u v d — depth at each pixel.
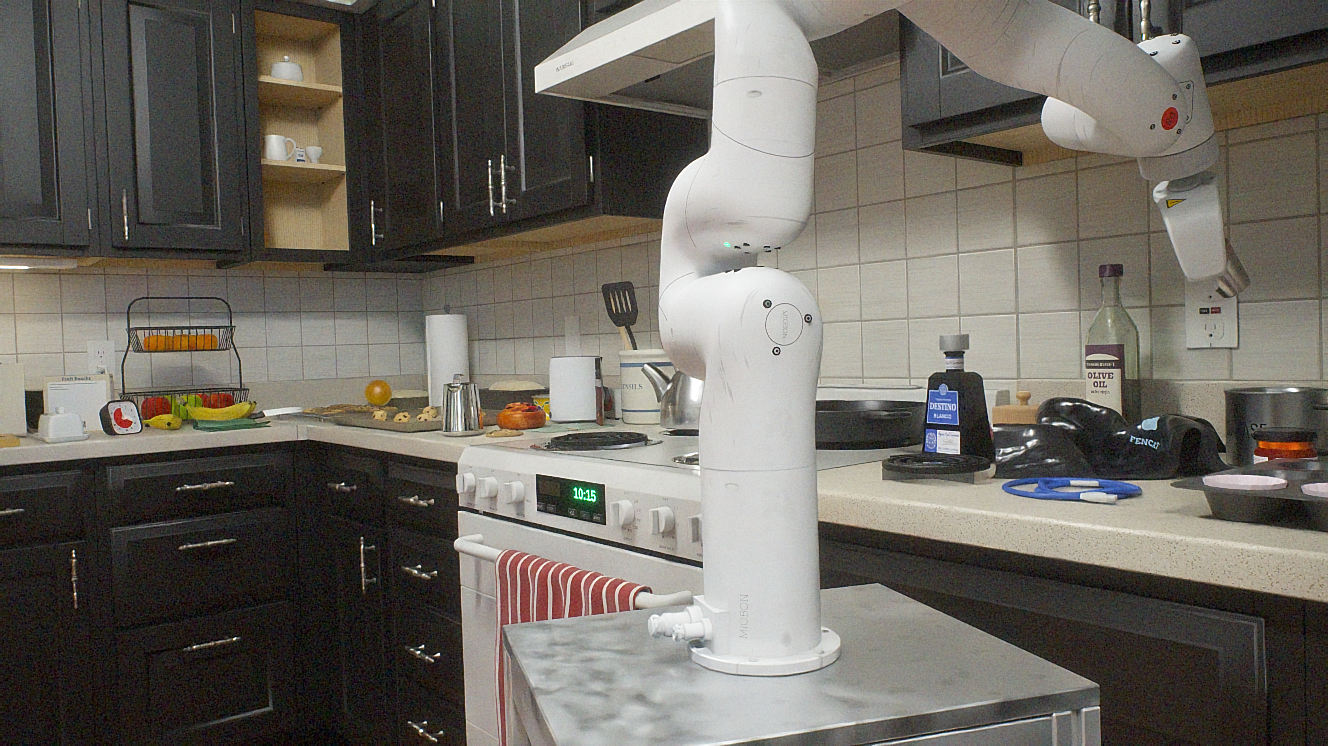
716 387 0.763
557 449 1.860
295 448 2.570
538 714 0.705
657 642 0.838
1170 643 0.866
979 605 1.016
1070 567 0.958
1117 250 1.511
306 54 3.178
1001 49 0.888
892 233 1.842
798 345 0.755
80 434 2.284
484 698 1.779
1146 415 1.469
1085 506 0.998
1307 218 1.310
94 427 2.535
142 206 2.598
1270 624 0.821
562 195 2.126
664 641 0.841
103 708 2.291
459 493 1.776
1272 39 1.046
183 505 2.384
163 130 2.625
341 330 3.254
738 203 0.764
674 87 1.984
